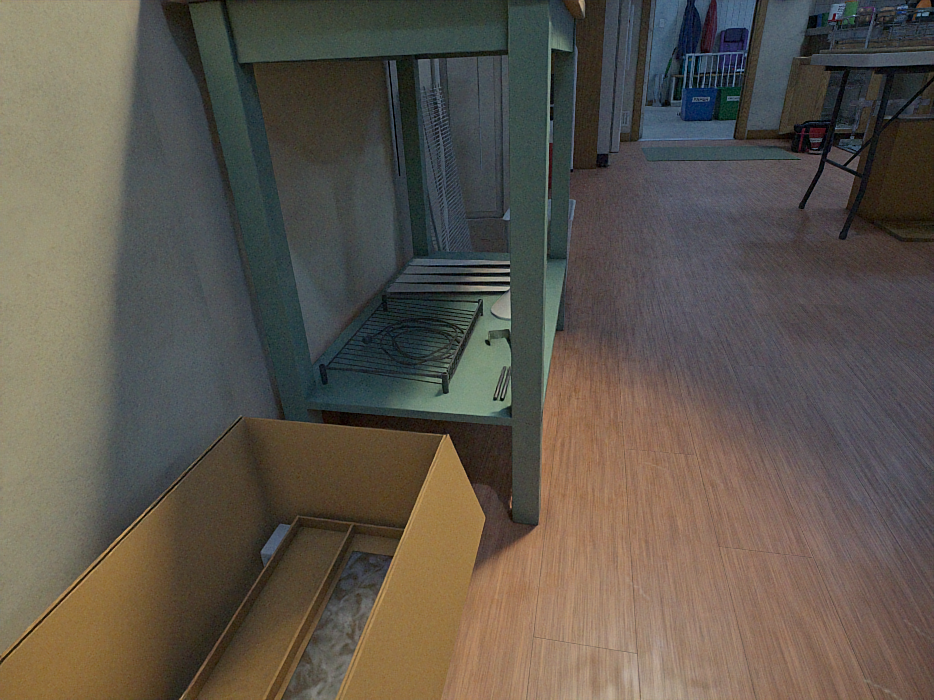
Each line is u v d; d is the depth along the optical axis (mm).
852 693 747
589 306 1940
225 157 826
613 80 4043
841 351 1580
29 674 510
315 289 1217
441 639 612
